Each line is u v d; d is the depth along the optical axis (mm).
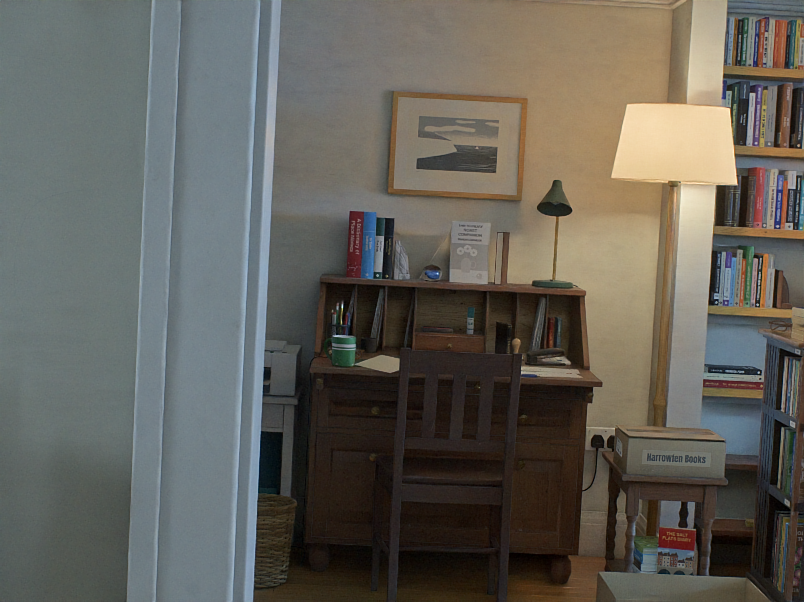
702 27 5390
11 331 1034
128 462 1041
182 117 1011
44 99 1025
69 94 1025
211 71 1010
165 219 1013
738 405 5860
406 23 5752
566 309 5800
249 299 1036
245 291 1023
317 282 5808
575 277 5821
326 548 5407
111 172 1029
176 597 1031
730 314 5637
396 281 5546
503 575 4808
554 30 5761
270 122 1058
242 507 1044
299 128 5771
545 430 5352
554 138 5787
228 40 1009
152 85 1007
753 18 5607
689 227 5434
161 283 1016
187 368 1022
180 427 1024
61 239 1031
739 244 5802
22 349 1035
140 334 1018
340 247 5801
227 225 1016
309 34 5750
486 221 5803
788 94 5604
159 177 1011
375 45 5756
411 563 5605
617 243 5815
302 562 5532
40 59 1023
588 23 5761
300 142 5775
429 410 4757
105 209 1030
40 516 1042
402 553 5758
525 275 5817
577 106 5780
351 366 5046
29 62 1023
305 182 5784
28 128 1026
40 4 1021
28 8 1021
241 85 1011
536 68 5769
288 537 5183
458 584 5332
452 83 5768
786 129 5612
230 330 1021
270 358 5423
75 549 1044
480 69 5767
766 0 5729
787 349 4935
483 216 5801
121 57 1024
